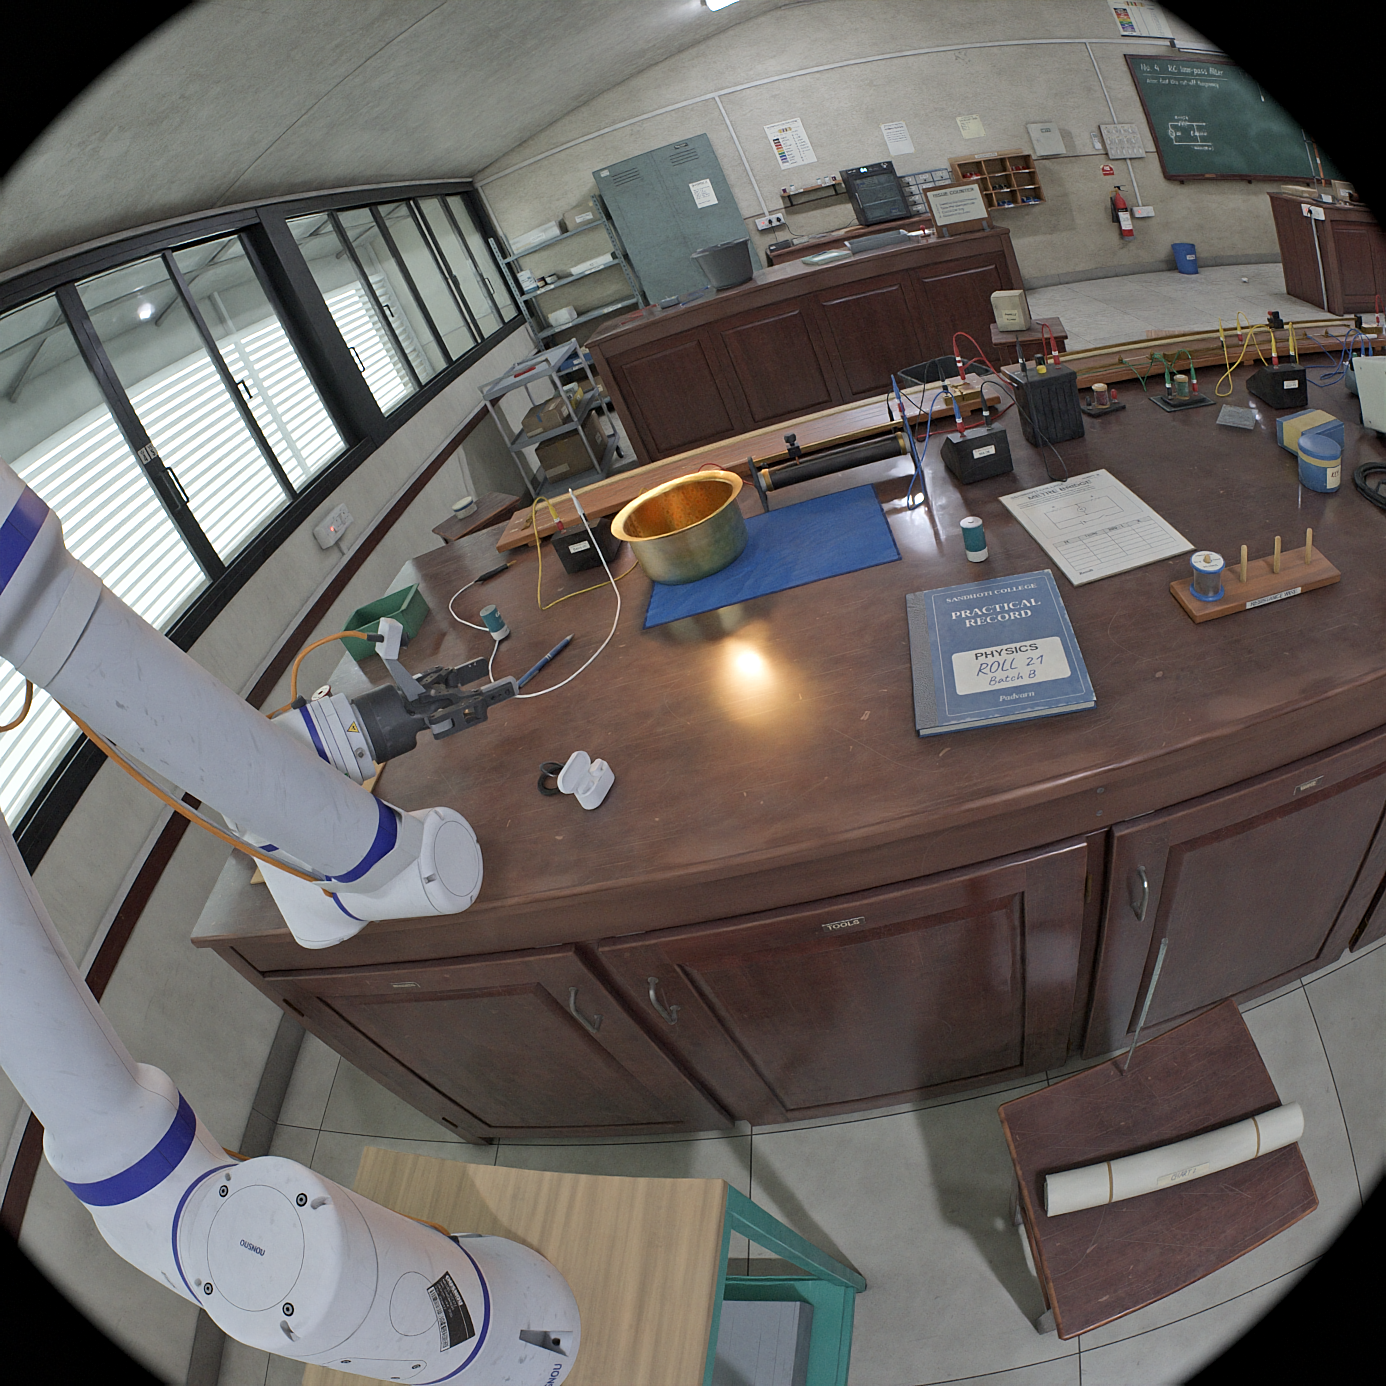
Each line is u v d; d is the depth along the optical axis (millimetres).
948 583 1043
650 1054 1123
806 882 853
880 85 4381
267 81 1507
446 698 786
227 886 1130
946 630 946
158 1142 400
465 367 4359
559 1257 551
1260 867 806
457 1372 383
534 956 965
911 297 3552
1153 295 4474
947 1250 1044
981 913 860
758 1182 1298
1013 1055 1120
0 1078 988
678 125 4772
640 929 926
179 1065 1531
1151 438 1152
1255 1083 579
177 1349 1010
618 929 929
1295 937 924
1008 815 773
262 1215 364
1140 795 748
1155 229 4743
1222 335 1215
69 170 1096
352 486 3024
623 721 1074
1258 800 729
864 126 4646
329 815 577
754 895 872
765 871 844
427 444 3736
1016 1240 1003
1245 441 1038
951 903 849
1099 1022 1056
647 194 4790
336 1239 345
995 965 932
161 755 452
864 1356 925
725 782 906
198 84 1225
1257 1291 665
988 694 832
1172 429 1152
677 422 4117
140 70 941
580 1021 1065
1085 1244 545
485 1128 1439
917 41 4052
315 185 2847
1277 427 965
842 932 889
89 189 1278
